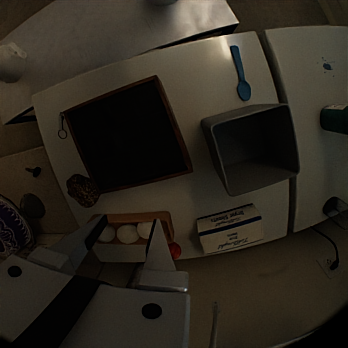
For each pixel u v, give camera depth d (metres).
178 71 0.436
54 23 0.600
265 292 0.340
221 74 0.421
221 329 0.257
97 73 0.465
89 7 0.571
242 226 0.394
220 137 0.441
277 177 0.297
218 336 0.234
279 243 0.530
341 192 0.403
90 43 0.592
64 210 0.625
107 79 0.464
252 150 0.433
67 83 0.482
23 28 0.623
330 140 0.393
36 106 0.509
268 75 0.402
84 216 0.543
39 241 0.589
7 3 1.486
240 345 0.175
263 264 0.463
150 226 0.449
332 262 0.303
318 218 0.428
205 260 0.588
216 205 0.472
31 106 0.666
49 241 0.581
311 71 0.377
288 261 0.422
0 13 1.520
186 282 0.056
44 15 0.600
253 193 0.452
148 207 0.502
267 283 0.372
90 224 0.105
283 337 0.139
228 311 0.319
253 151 0.433
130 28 0.565
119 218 0.485
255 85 0.412
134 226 0.490
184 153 0.374
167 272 0.062
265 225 0.460
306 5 1.060
